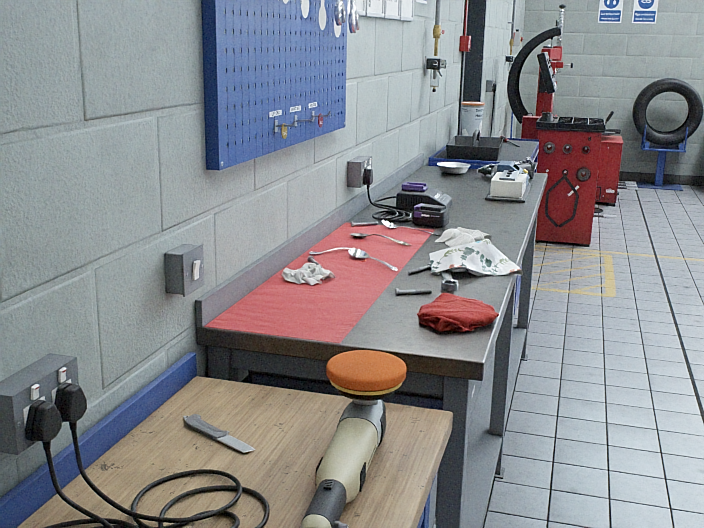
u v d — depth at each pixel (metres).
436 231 2.590
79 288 1.285
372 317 1.783
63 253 1.236
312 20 2.139
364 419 1.331
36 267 1.177
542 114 6.055
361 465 1.223
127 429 1.408
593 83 8.930
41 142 1.162
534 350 4.075
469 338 1.670
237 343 1.683
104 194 1.329
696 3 8.461
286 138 2.033
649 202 7.921
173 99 1.521
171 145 1.530
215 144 1.660
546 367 3.865
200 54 1.610
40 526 1.143
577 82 8.973
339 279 2.053
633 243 6.289
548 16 8.882
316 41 2.186
